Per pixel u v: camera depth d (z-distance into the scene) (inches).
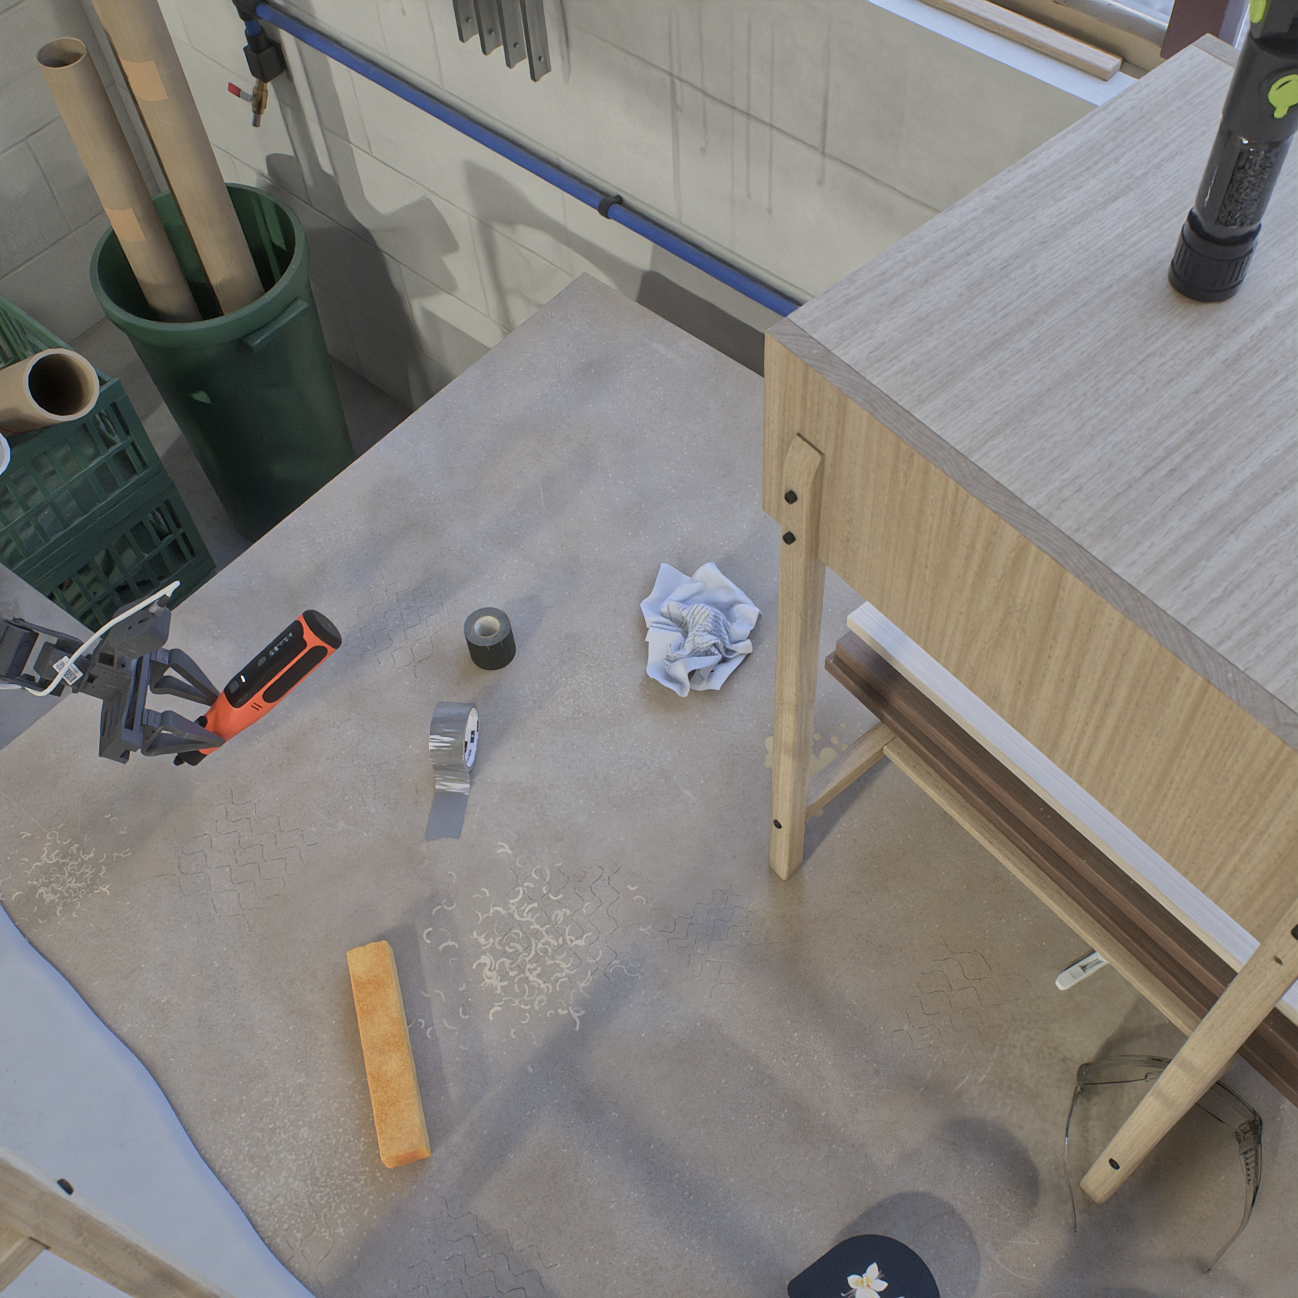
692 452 69.86
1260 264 36.36
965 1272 50.06
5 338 93.75
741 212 74.58
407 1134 52.02
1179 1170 51.51
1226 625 30.80
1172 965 49.56
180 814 60.72
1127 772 34.47
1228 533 32.06
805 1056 54.18
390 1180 52.53
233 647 65.03
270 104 100.87
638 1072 54.15
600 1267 50.66
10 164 112.63
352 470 70.17
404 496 69.19
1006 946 56.09
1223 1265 49.85
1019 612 34.16
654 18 69.41
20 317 88.11
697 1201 51.65
